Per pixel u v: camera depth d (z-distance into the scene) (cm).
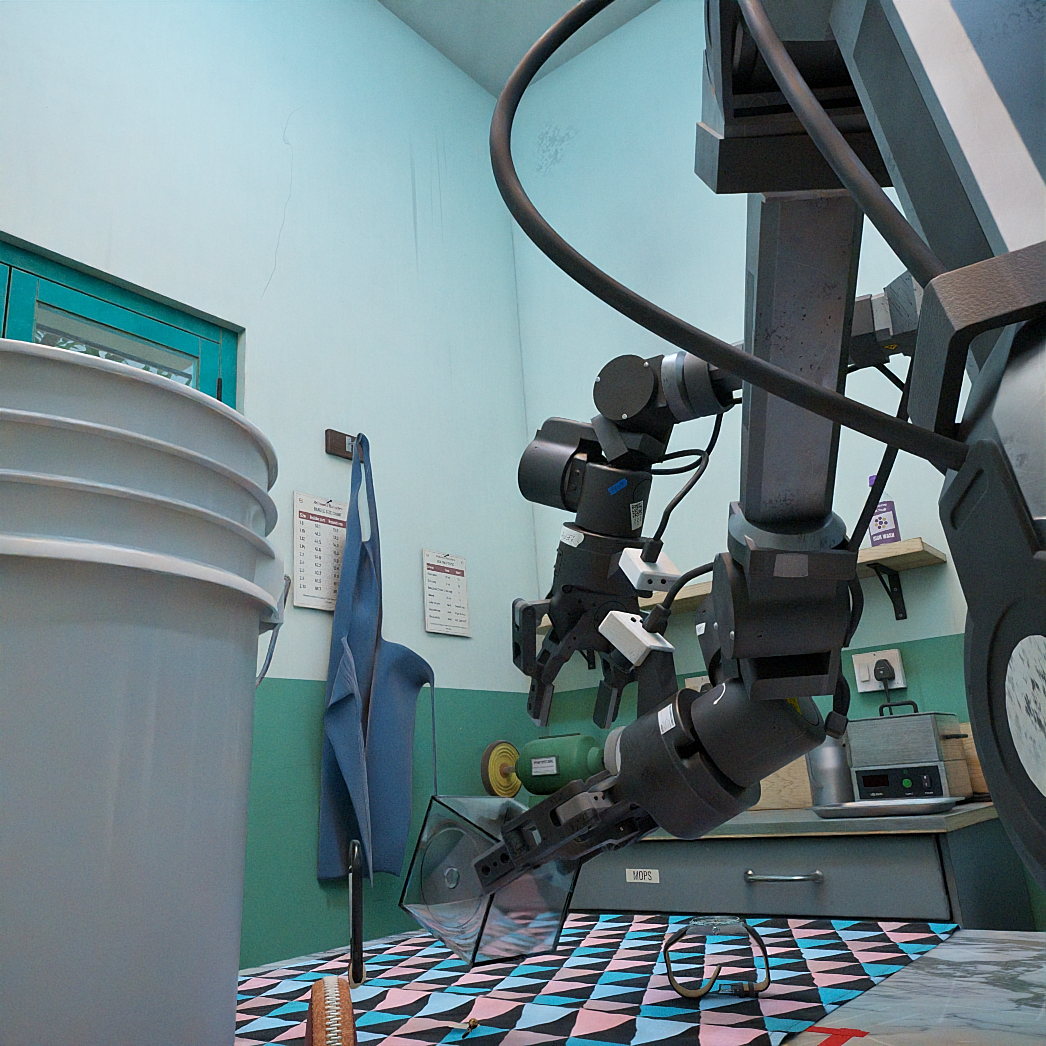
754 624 44.1
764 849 164.4
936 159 19.8
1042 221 16.8
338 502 218.4
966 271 16.5
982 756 16.6
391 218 261.0
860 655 209.3
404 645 226.0
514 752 232.1
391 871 194.9
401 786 200.8
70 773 37.9
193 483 45.5
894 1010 63.1
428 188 278.6
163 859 40.6
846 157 19.0
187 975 41.0
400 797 199.7
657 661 54.4
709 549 241.5
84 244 182.2
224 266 209.0
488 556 260.1
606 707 77.4
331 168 245.7
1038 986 66.8
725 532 239.4
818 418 40.7
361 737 196.4
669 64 280.5
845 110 32.0
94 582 40.2
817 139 19.8
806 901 158.1
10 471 39.0
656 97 281.4
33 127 179.3
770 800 216.8
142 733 40.6
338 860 192.5
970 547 16.1
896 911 148.9
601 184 289.2
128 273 188.6
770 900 162.1
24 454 39.6
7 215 170.9
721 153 33.8
